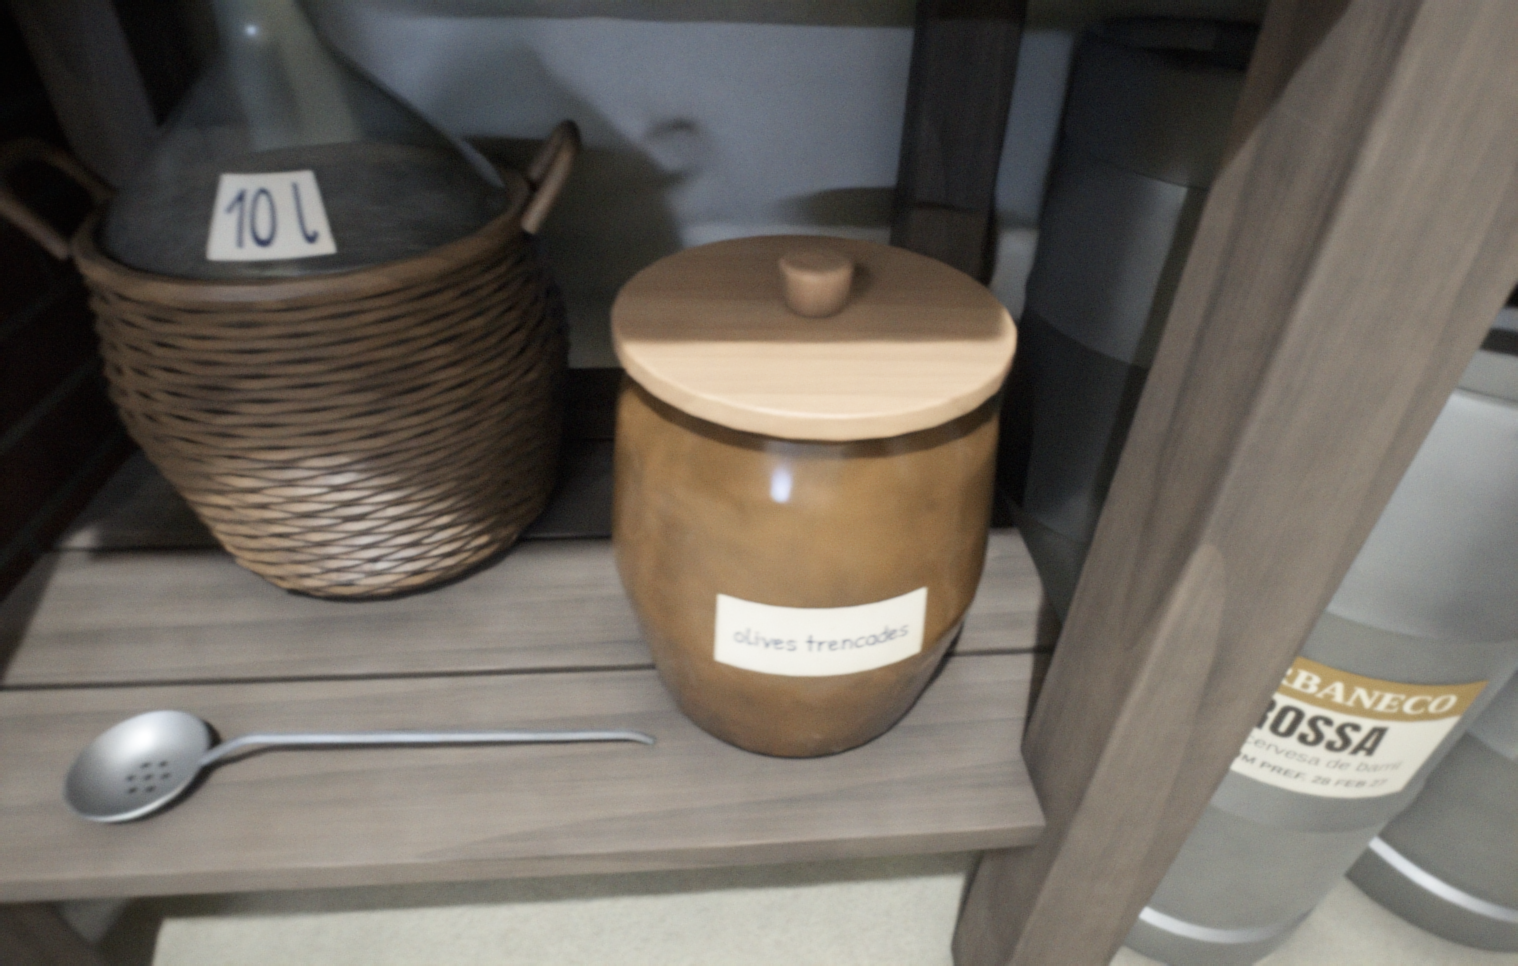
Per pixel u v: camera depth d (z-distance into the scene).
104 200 0.507
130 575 0.572
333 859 0.422
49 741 0.467
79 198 0.693
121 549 0.598
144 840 0.425
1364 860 0.679
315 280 0.417
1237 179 0.281
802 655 0.395
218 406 0.440
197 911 0.641
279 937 0.629
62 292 0.673
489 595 0.573
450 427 0.487
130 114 0.618
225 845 0.425
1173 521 0.326
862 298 0.413
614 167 0.772
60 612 0.543
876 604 0.386
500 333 0.496
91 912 0.635
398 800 0.450
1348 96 0.231
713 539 0.374
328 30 0.684
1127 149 0.565
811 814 0.455
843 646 0.394
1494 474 0.359
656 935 0.645
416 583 0.557
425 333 0.457
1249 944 0.610
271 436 0.444
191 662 0.516
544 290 0.544
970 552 0.415
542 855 0.430
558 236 0.805
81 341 0.694
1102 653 0.388
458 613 0.559
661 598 0.410
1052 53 0.745
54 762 0.457
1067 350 0.662
